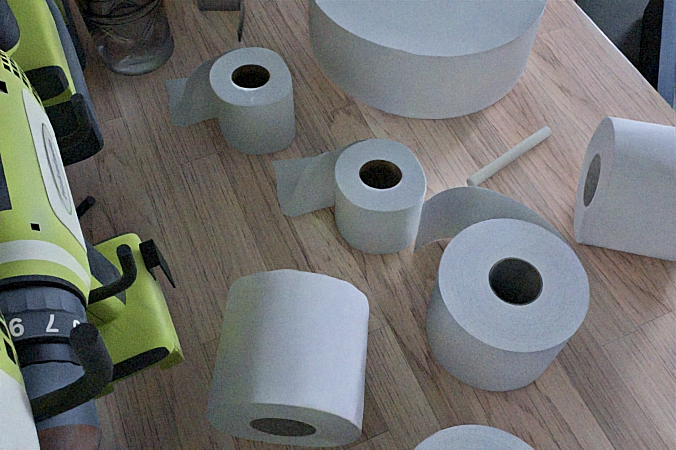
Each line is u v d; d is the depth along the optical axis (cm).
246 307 44.4
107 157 62.6
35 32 39.9
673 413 49.7
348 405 42.0
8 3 41.3
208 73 61.7
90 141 45.5
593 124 64.2
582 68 68.1
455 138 63.5
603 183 51.0
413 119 64.7
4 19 38.0
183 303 54.7
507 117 64.8
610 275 55.7
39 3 41.6
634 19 201.6
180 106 64.0
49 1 48.4
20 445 13.6
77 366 26.5
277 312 43.3
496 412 49.8
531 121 64.5
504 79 63.2
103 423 49.6
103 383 17.1
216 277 55.9
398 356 52.2
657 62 171.2
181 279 55.8
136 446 48.7
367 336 47.9
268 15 72.5
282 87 57.9
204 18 72.3
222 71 59.0
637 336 52.9
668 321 53.5
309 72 68.1
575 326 44.5
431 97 62.0
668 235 50.5
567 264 46.9
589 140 63.2
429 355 52.2
